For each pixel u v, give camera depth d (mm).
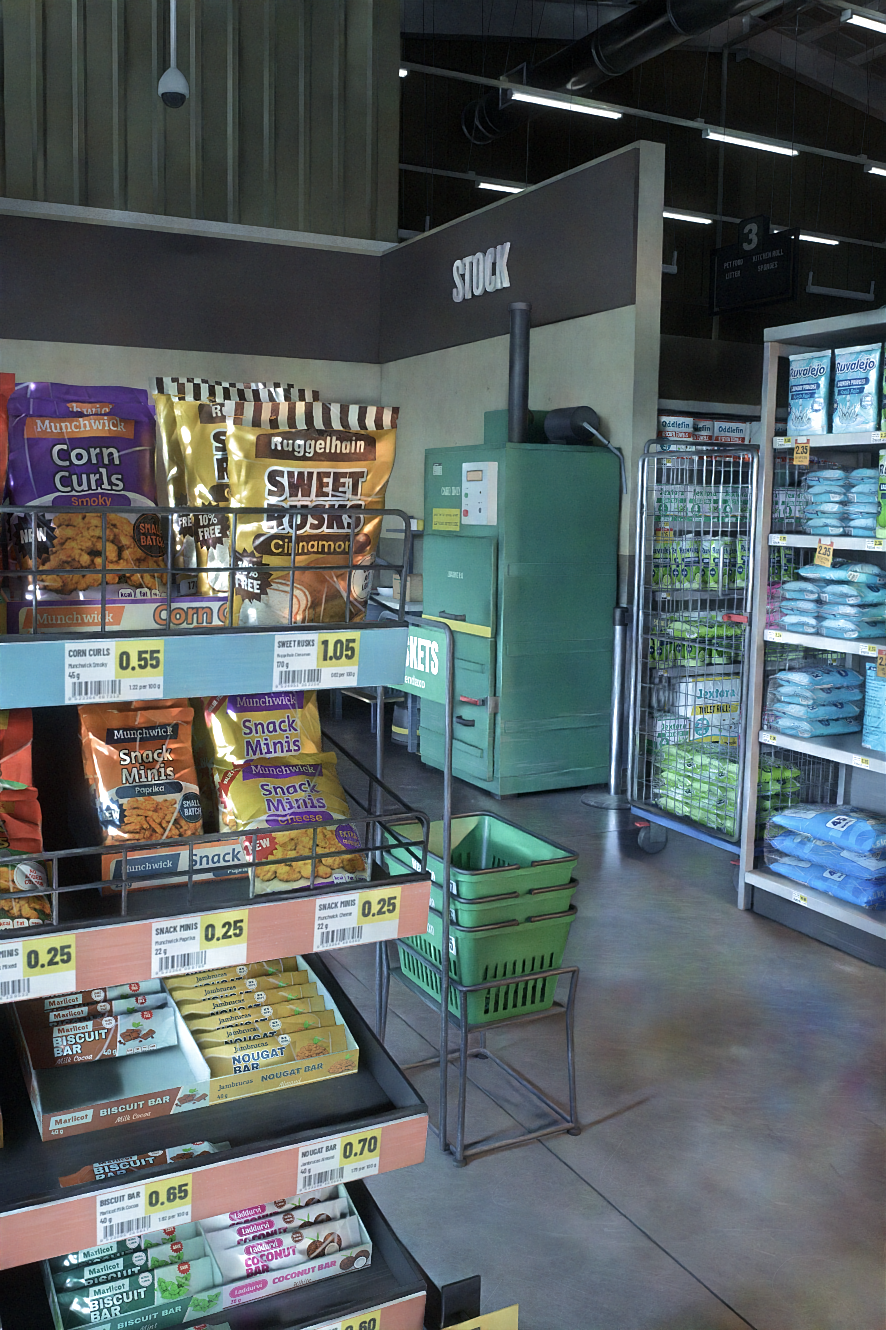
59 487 941
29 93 7169
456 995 2756
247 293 7867
